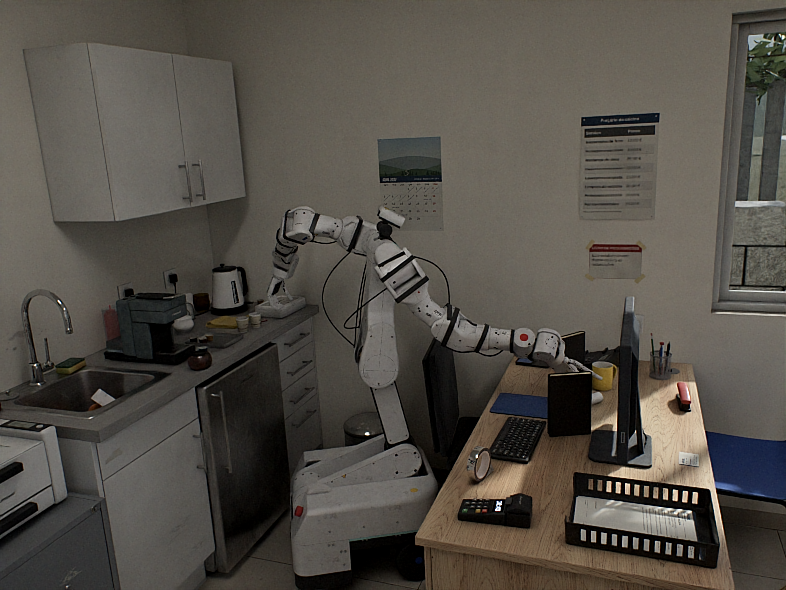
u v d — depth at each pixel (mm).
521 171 2883
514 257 2985
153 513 2333
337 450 2976
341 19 2988
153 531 2336
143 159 2576
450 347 2396
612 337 2924
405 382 3326
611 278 2861
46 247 2549
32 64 2424
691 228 2710
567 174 2821
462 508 1803
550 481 1957
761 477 2461
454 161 2971
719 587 1490
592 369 2596
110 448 2129
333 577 2585
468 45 2830
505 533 1720
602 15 2632
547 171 2846
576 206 2841
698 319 2786
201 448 2575
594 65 2684
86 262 2733
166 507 2396
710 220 2679
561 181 2836
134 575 2257
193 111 2849
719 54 2531
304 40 3070
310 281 3369
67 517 1939
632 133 2691
